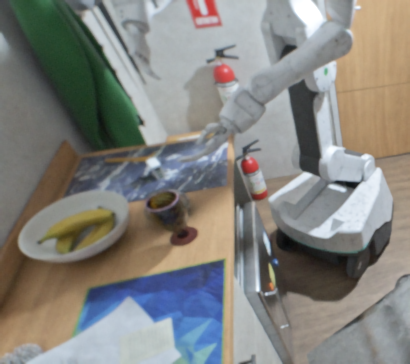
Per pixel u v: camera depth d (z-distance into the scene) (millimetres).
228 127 1077
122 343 781
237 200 1549
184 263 930
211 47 1923
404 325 940
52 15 1064
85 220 924
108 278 900
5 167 959
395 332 945
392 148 2704
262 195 2419
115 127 1311
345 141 2551
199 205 1078
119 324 813
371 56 2187
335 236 1746
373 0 1979
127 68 1835
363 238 1781
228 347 775
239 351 913
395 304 980
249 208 1468
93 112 1237
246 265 1271
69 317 827
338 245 1789
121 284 887
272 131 2348
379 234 1995
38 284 890
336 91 2279
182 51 1900
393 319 964
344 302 1893
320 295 1924
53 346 780
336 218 1775
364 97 2359
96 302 853
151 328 805
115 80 1304
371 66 2230
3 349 776
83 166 1211
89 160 1233
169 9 1763
